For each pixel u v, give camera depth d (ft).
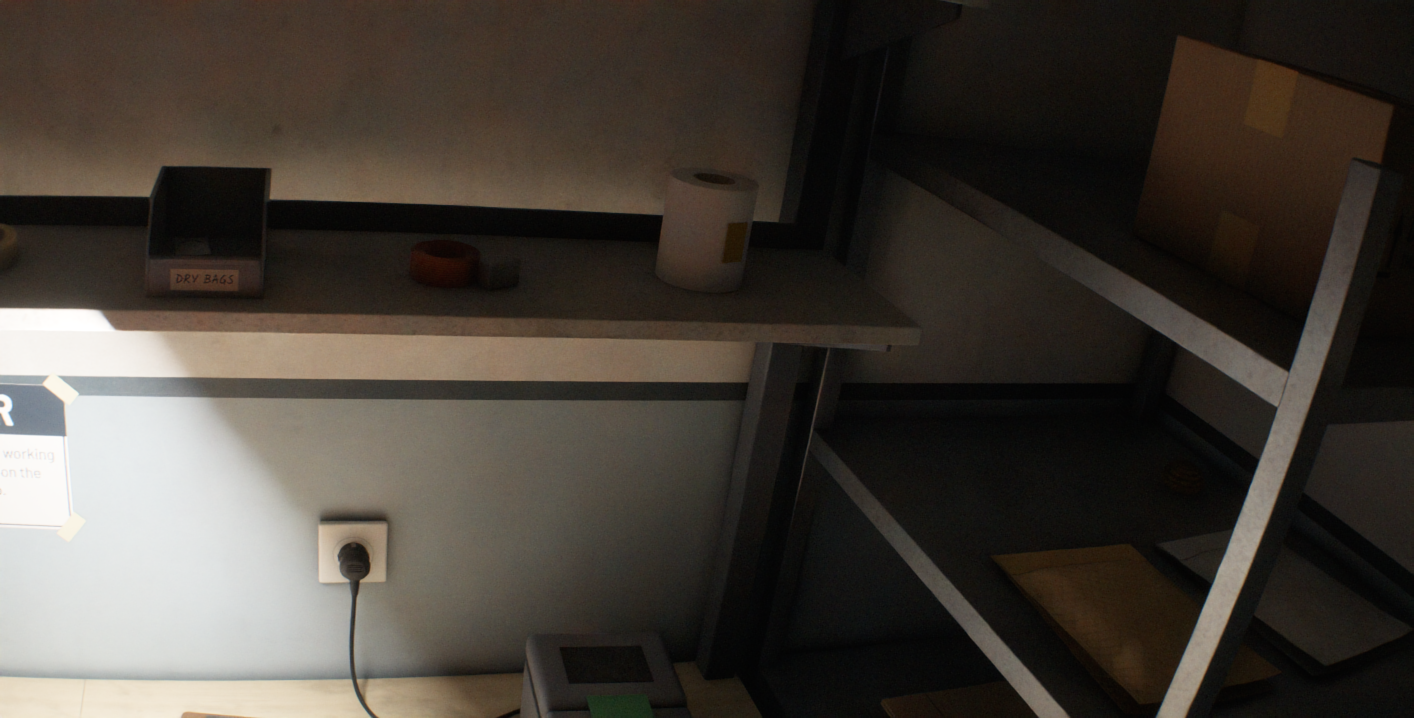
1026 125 4.752
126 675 4.430
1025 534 4.243
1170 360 5.395
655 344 4.611
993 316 5.091
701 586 5.171
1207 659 2.689
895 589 5.565
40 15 3.360
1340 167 2.767
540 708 4.197
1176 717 2.777
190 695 4.415
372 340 4.227
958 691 5.186
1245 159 3.082
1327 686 3.467
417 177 4.040
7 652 4.204
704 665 5.175
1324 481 4.489
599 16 4.014
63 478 4.015
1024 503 4.484
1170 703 2.804
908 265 4.840
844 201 4.623
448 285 3.454
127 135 3.630
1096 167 4.638
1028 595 3.825
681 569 5.097
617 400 4.657
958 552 4.051
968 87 4.592
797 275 4.103
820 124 4.255
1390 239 2.786
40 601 4.172
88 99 3.533
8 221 3.404
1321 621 3.703
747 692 5.129
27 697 4.133
